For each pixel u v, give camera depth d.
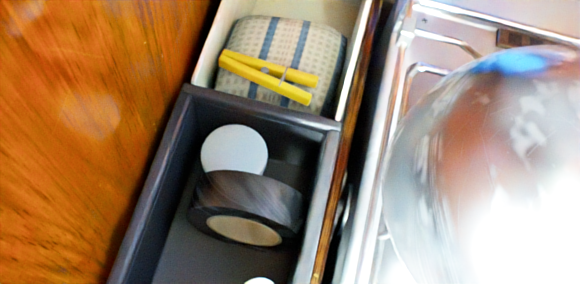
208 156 0.345
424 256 0.306
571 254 0.254
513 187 0.264
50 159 0.202
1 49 0.153
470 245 0.278
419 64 0.420
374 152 0.413
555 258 0.256
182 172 0.370
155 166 0.315
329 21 0.507
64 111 0.203
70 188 0.227
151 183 0.311
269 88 0.365
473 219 0.275
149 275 0.347
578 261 0.254
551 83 0.282
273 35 0.392
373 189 0.358
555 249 0.256
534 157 0.263
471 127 0.287
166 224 0.360
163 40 0.301
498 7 0.542
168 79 0.332
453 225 0.283
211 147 0.348
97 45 0.216
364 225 0.386
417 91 0.454
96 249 0.282
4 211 0.179
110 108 0.249
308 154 0.381
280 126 0.351
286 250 0.354
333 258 0.451
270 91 0.377
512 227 0.263
